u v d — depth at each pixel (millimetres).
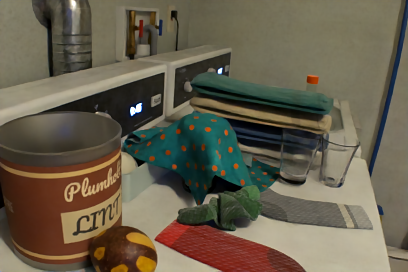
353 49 1465
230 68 1690
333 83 1542
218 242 491
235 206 523
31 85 613
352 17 1424
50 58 857
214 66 1371
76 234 397
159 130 660
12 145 443
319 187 688
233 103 798
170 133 585
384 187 1602
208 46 1531
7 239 456
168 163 601
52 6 766
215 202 552
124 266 362
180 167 604
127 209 563
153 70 883
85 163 375
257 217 534
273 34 1568
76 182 375
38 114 473
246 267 442
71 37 789
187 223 520
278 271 439
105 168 401
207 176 529
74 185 375
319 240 517
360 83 1500
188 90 1100
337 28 1461
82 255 412
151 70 874
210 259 456
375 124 1530
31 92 565
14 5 709
